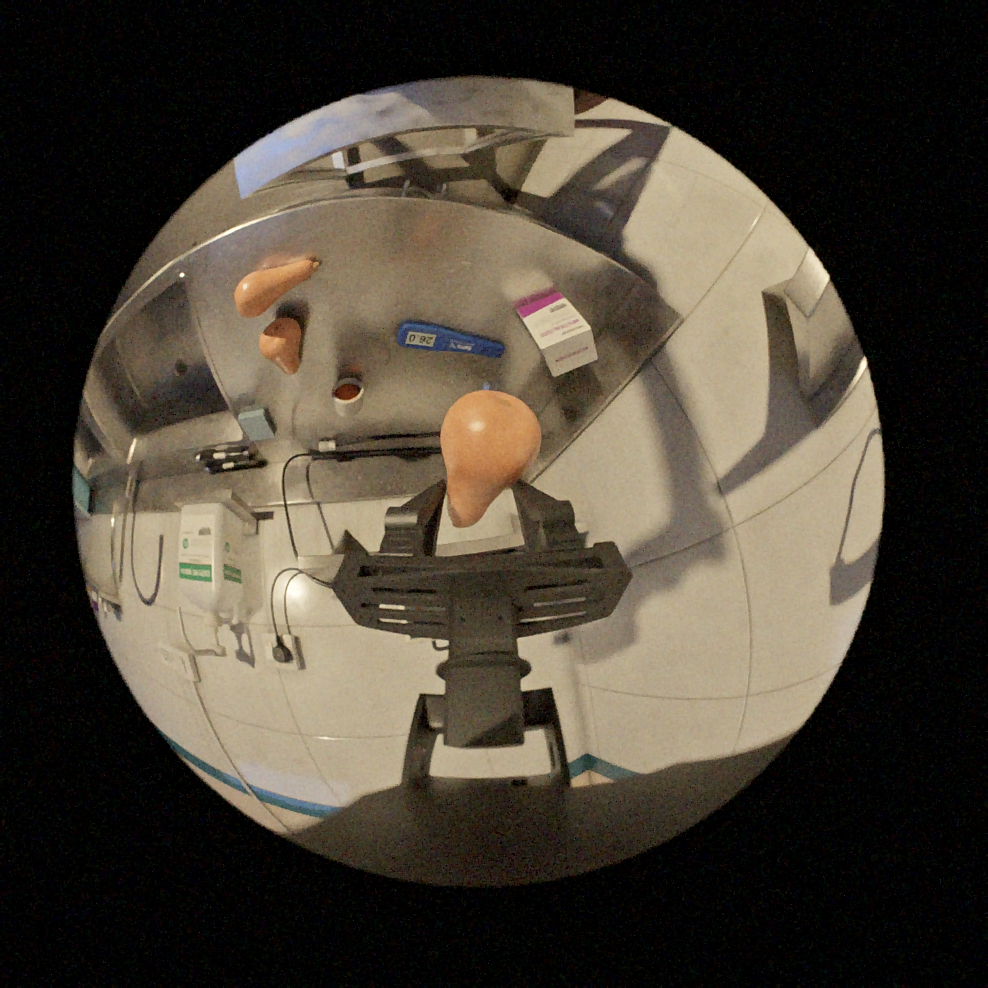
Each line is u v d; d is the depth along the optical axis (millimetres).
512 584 111
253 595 441
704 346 257
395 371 453
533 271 313
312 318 298
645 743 288
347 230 193
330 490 608
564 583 135
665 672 319
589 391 502
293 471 593
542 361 505
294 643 425
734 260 133
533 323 356
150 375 257
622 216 284
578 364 375
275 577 448
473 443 154
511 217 225
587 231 389
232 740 176
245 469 544
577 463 585
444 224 224
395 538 141
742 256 113
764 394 180
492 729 63
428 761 64
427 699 84
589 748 449
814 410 98
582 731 493
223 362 276
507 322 403
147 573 266
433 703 82
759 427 198
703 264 192
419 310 349
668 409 349
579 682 554
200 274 112
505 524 727
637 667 388
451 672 85
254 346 288
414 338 383
